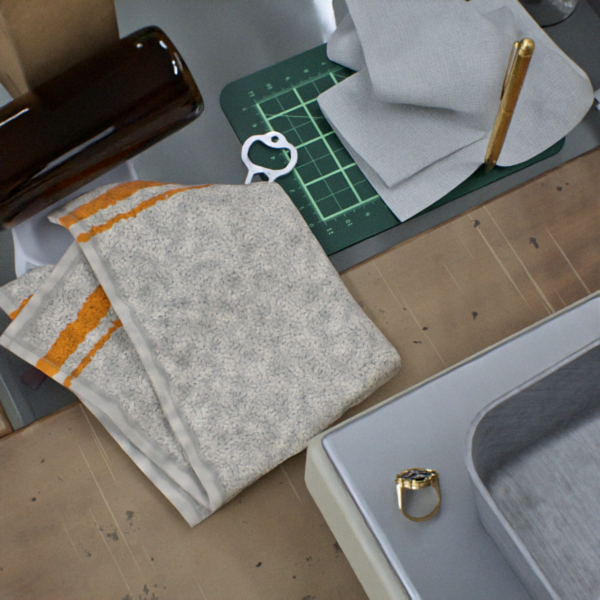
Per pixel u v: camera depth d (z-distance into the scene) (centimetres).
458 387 61.2
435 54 75.4
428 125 77.6
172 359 69.5
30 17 67.1
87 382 70.1
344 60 79.4
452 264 74.7
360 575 64.9
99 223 70.7
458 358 72.4
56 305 71.0
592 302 62.8
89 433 70.7
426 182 76.4
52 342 71.2
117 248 70.6
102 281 70.4
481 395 61.0
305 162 77.3
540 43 76.9
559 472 59.2
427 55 75.5
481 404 60.8
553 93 76.7
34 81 72.0
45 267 71.2
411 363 72.3
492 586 57.5
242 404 69.7
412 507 58.9
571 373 54.8
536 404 55.4
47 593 67.4
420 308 73.6
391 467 59.6
